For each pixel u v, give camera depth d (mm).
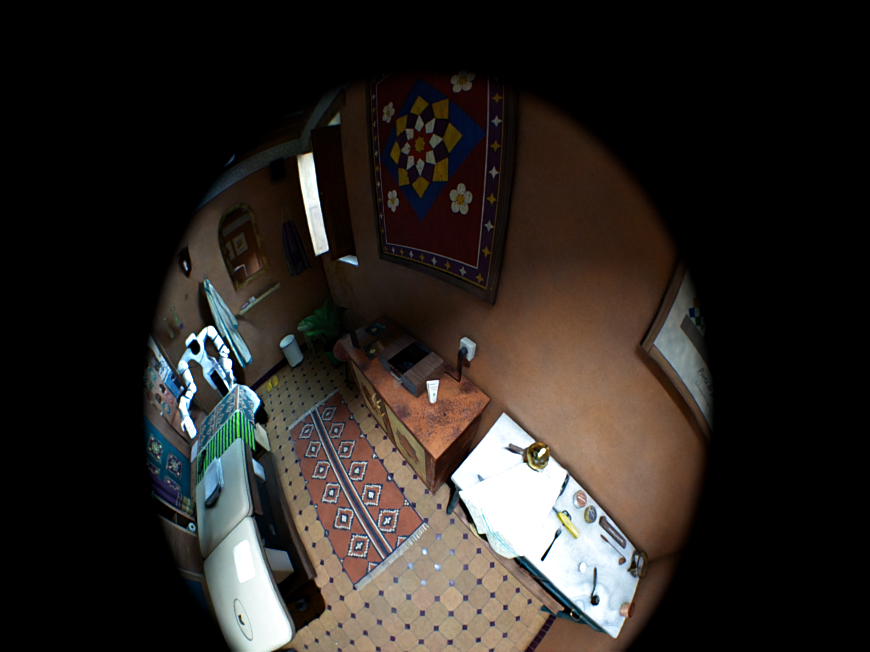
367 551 1199
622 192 127
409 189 585
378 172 611
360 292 1552
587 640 373
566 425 641
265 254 1369
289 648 615
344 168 733
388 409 1094
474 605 980
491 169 342
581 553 508
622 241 207
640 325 267
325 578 1049
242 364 1674
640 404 341
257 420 1706
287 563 941
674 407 224
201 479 673
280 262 1581
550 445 757
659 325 204
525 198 346
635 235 166
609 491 542
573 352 495
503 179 336
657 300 191
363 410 1905
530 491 667
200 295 881
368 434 1755
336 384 2112
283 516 1191
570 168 194
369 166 623
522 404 796
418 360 975
